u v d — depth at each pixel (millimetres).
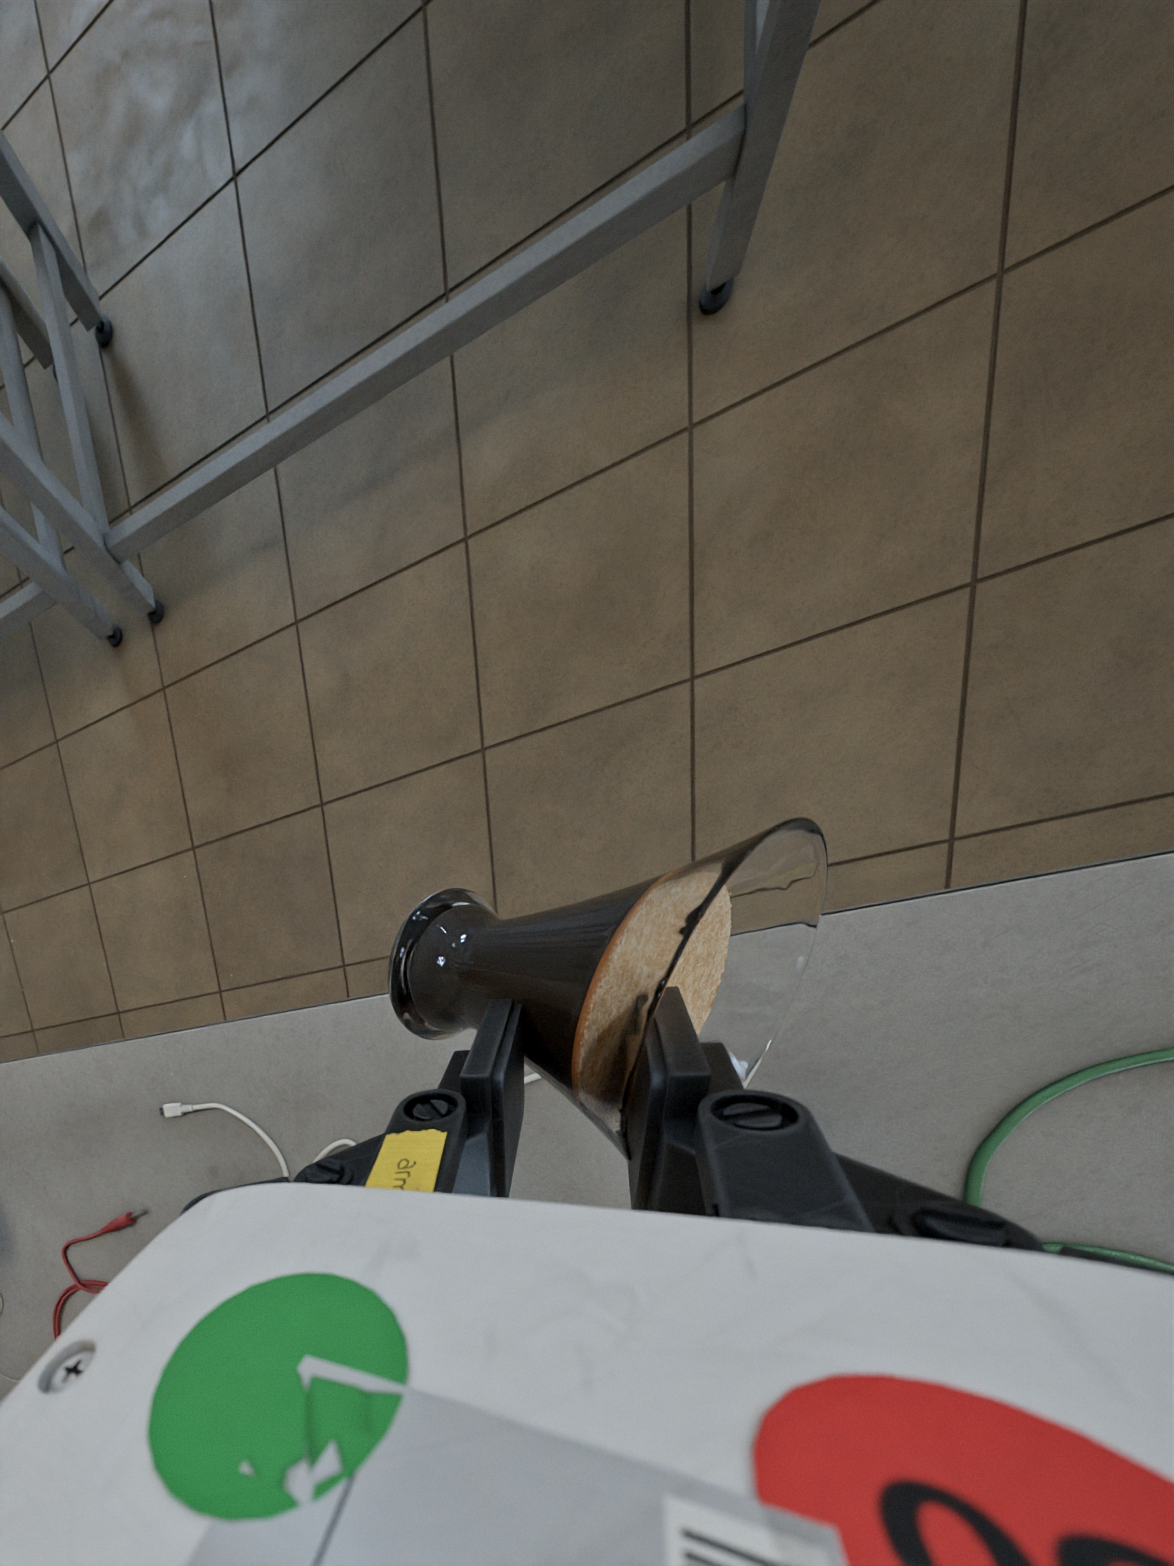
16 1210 492
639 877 889
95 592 1101
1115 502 633
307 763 1034
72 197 943
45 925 1359
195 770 1118
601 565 810
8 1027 1494
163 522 880
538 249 640
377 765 990
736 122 565
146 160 889
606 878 906
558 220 738
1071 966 217
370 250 816
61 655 1162
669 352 732
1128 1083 219
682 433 748
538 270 647
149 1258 57
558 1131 304
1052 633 674
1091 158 584
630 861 888
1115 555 642
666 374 738
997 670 697
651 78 679
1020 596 675
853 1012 244
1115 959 212
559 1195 312
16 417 910
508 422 808
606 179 713
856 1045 247
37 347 967
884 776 758
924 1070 241
